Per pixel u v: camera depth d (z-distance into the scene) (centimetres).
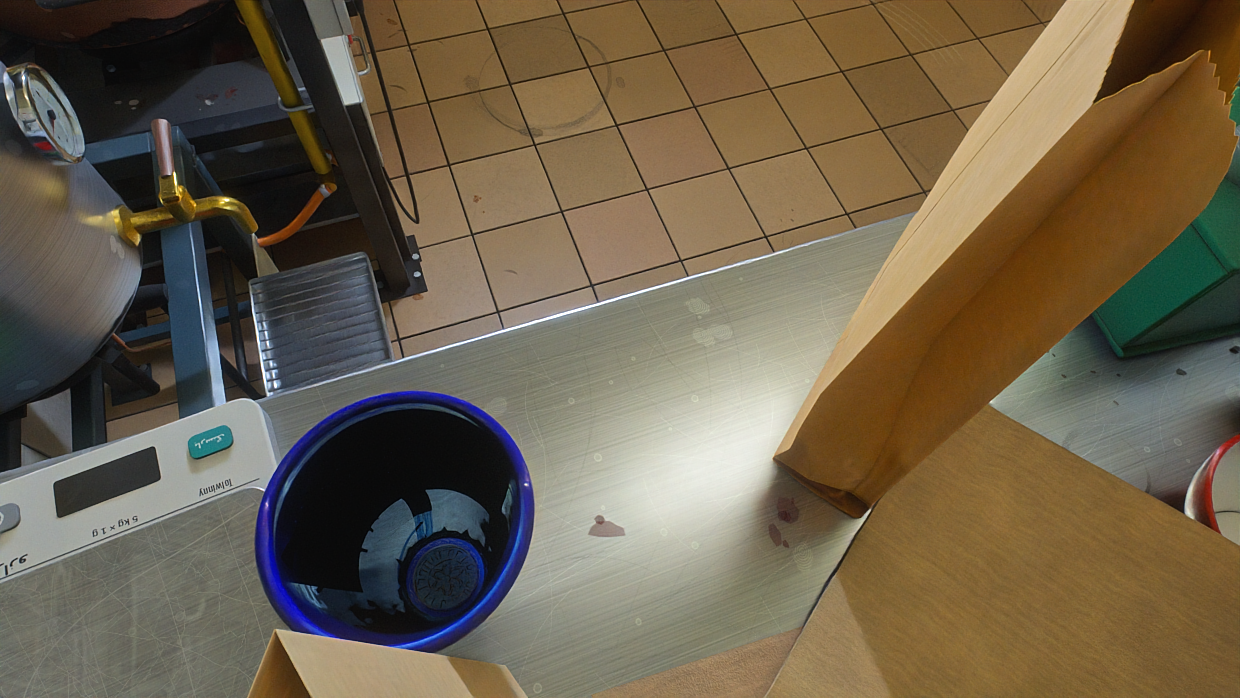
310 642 14.1
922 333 31.8
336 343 104.7
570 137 169.4
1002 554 39.5
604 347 45.5
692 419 43.5
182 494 38.4
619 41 184.9
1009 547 39.6
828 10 193.8
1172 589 36.7
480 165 164.4
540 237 156.1
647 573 39.3
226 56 144.5
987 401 28.9
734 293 47.7
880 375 34.1
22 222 59.5
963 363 30.7
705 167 167.1
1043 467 40.4
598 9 190.0
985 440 41.5
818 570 39.8
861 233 50.4
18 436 78.1
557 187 162.5
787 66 183.4
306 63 97.7
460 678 24.4
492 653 37.1
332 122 107.3
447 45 181.5
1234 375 46.5
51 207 62.3
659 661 37.3
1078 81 21.0
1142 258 20.9
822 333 46.6
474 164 164.4
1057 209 25.2
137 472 38.8
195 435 39.7
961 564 39.6
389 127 168.4
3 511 37.4
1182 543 36.6
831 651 36.8
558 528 40.2
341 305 107.6
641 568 39.4
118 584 35.8
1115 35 20.0
